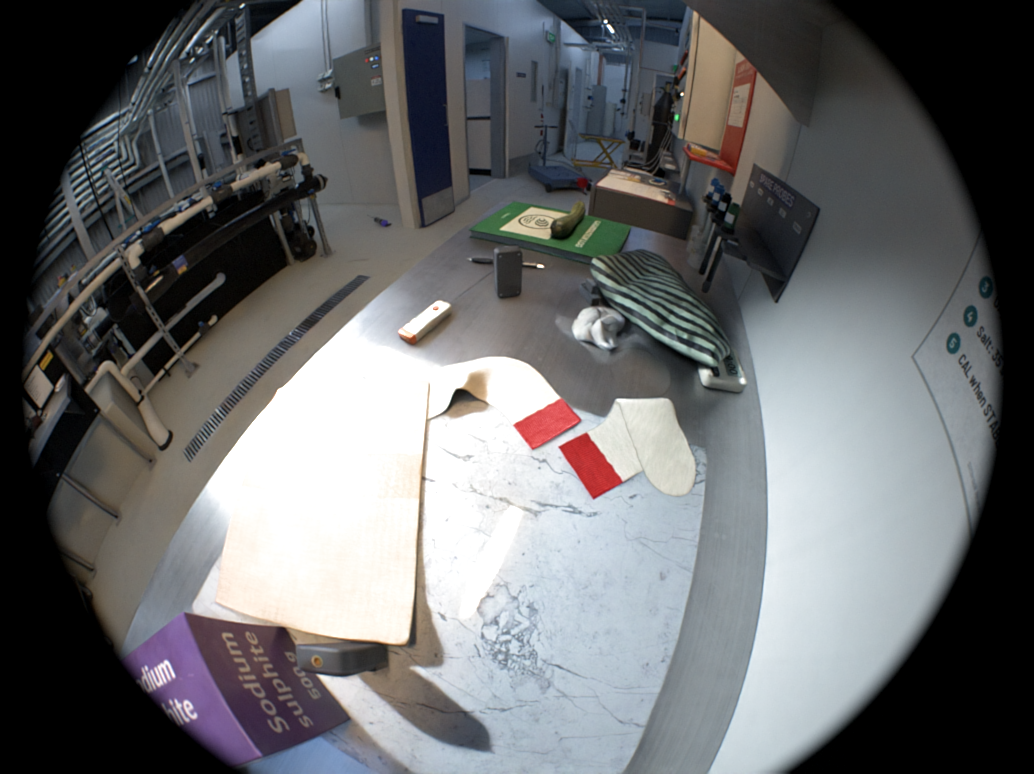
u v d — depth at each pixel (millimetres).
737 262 549
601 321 412
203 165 2227
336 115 2578
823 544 151
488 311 465
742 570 215
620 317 442
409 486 278
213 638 90
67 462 445
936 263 76
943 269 69
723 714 120
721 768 71
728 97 623
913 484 82
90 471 622
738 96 524
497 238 618
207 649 78
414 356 398
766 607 179
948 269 64
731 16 177
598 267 476
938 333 78
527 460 304
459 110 2609
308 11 1524
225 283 1914
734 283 552
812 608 125
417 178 2463
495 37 2596
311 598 192
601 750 117
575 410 344
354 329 439
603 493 278
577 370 387
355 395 349
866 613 73
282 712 83
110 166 1241
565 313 463
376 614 189
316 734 85
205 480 1073
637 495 276
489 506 272
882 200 128
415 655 178
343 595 199
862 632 66
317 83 2285
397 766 101
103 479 711
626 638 187
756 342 406
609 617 202
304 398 345
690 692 145
